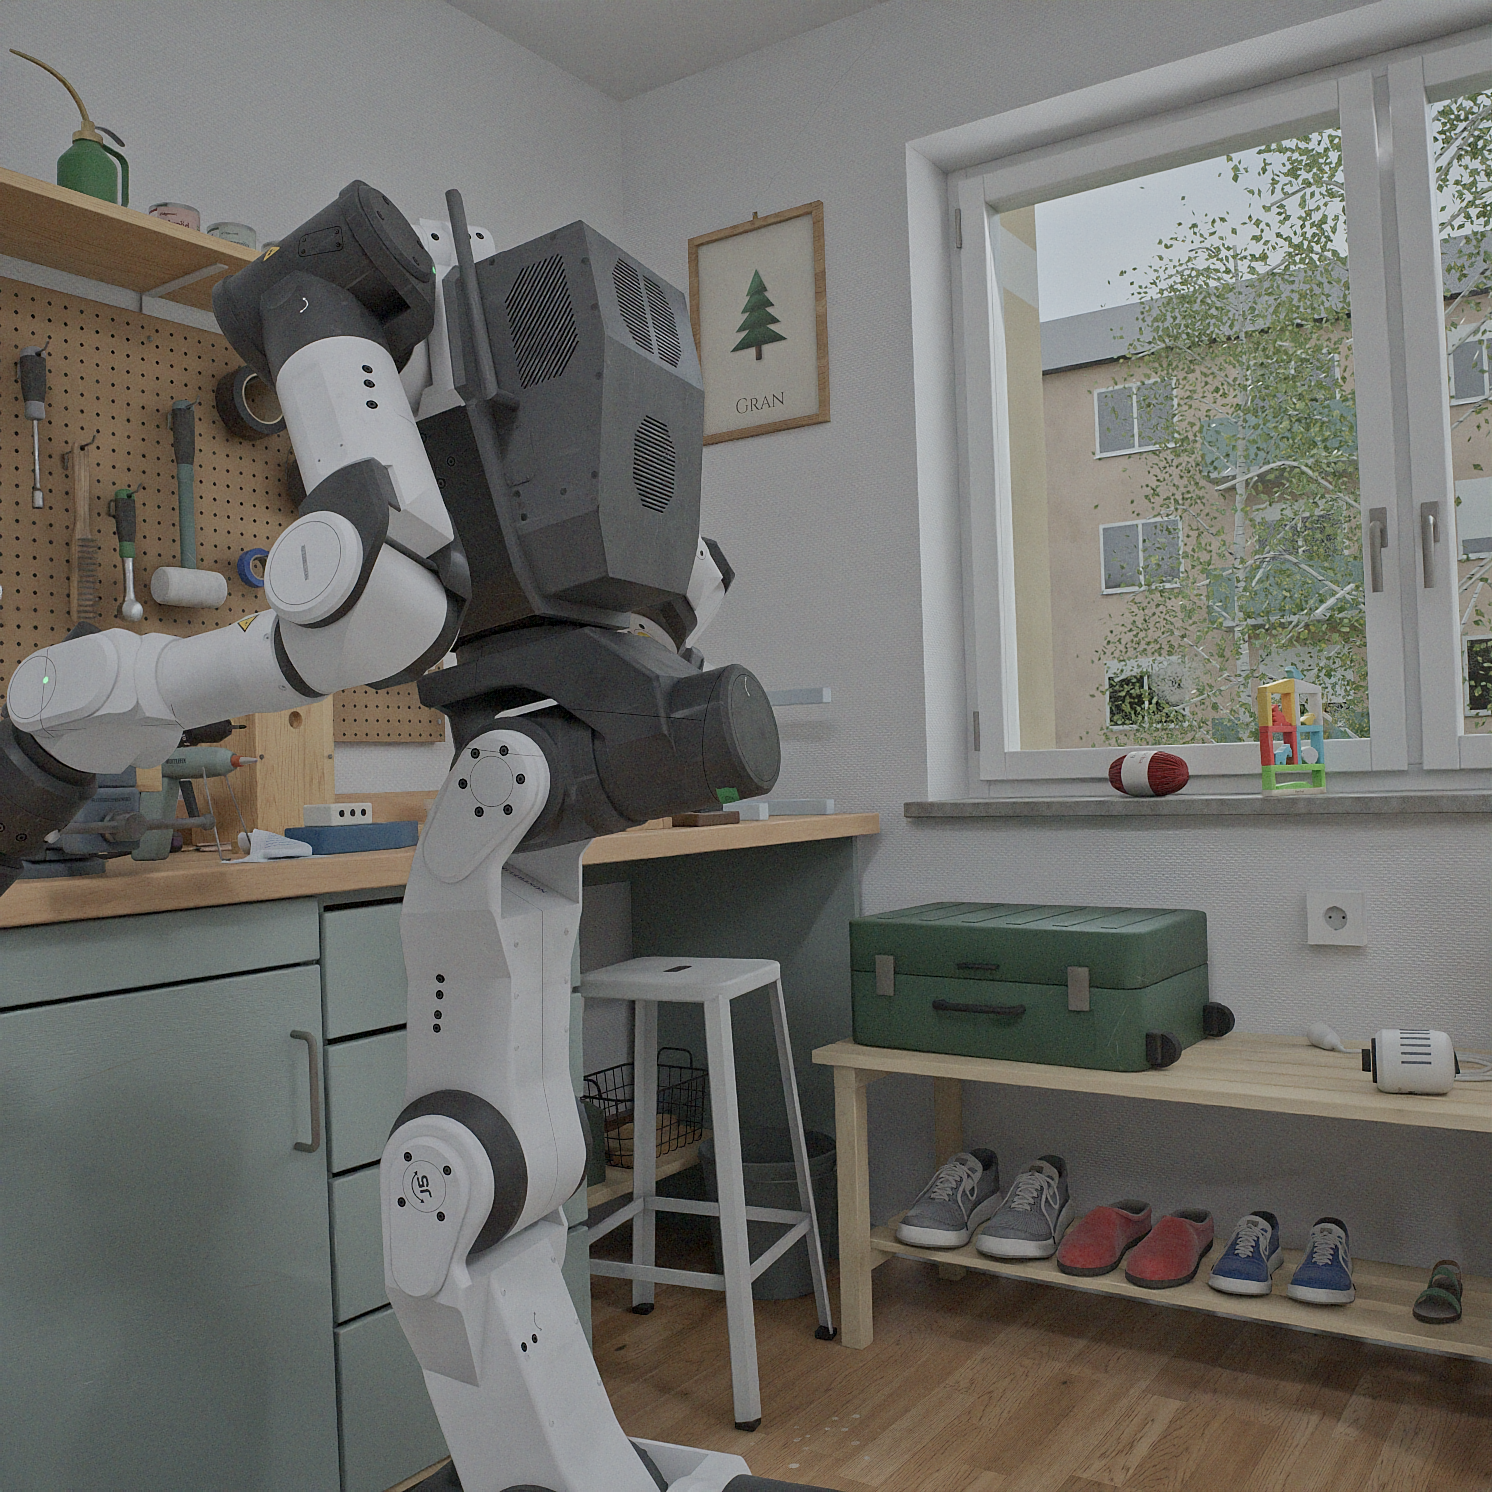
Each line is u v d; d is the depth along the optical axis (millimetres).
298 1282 1582
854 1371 2202
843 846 2707
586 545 1128
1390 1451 1865
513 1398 1195
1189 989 2226
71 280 2032
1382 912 2224
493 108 2785
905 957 2283
